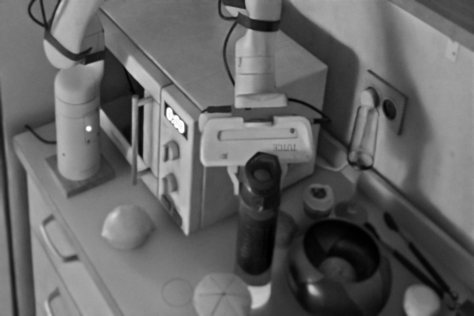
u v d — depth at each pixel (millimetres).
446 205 1389
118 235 1329
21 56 1588
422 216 1422
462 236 1370
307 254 1363
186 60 1435
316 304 1219
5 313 1841
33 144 1603
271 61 1234
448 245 1367
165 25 1546
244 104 1172
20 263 1810
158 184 1452
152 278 1311
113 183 1515
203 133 1226
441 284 1326
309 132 1231
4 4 1516
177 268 1335
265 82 1219
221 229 1426
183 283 1307
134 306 1257
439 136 1371
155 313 1248
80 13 1294
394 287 1332
